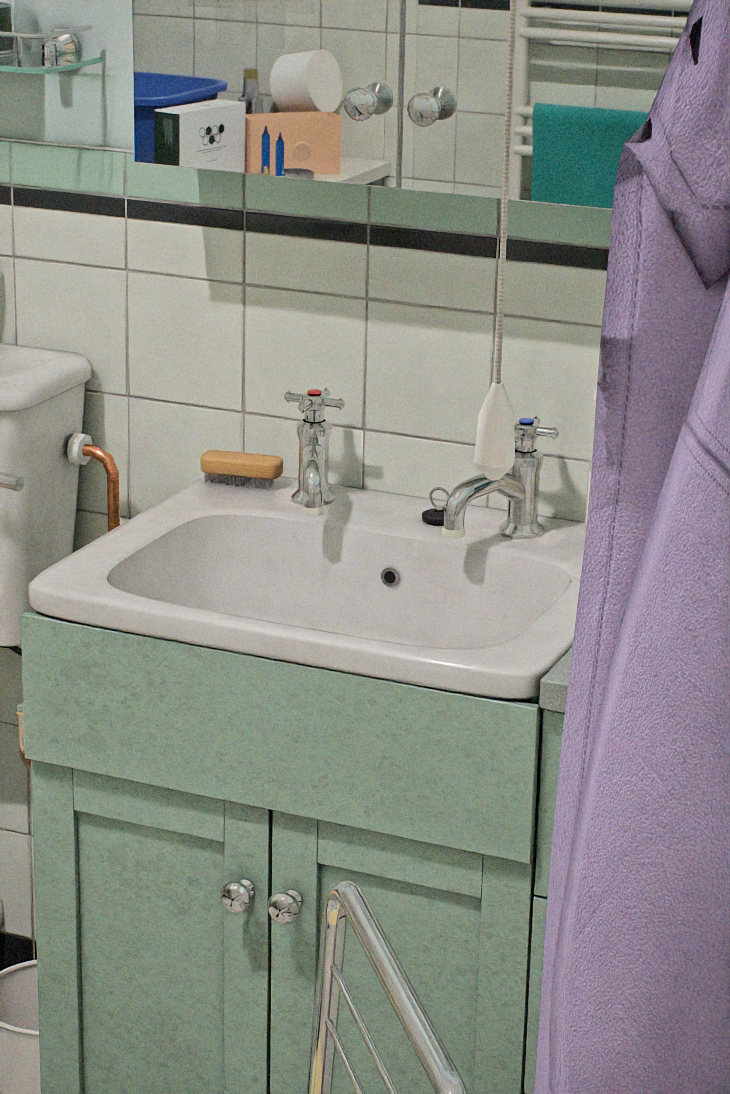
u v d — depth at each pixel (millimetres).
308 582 2596
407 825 2262
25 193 2756
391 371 2635
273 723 2289
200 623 2284
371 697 2235
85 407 2811
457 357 2597
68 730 2391
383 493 2671
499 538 2527
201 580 2598
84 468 2838
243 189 2642
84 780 2416
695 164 967
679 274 991
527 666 2183
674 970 979
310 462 2531
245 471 2665
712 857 963
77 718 2382
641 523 1031
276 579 2608
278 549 2600
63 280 2771
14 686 2978
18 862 3061
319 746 2275
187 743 2337
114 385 2786
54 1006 2522
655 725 968
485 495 2485
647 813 976
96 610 2329
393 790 2256
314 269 2635
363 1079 2396
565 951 1022
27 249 2778
